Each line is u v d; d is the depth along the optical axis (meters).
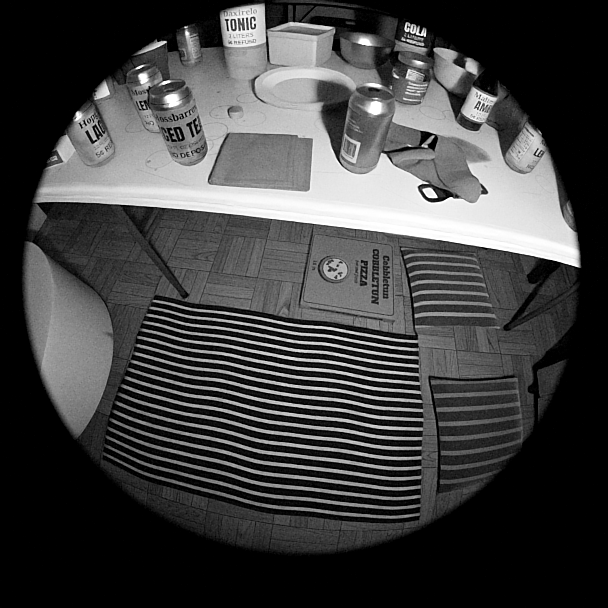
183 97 0.304
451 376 0.941
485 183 0.404
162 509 0.680
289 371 0.934
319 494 0.735
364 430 0.840
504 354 0.985
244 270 1.150
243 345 0.975
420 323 0.995
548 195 0.408
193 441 0.802
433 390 0.871
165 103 0.297
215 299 1.075
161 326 0.996
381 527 0.684
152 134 0.445
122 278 1.109
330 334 1.005
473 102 0.444
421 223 0.359
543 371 0.805
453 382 0.878
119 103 0.526
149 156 0.409
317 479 0.759
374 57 0.579
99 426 0.799
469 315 0.987
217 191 0.367
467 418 0.785
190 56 0.599
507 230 0.352
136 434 0.794
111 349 0.865
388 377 0.930
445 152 0.425
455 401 0.822
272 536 0.668
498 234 0.353
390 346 0.988
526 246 0.363
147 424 0.816
